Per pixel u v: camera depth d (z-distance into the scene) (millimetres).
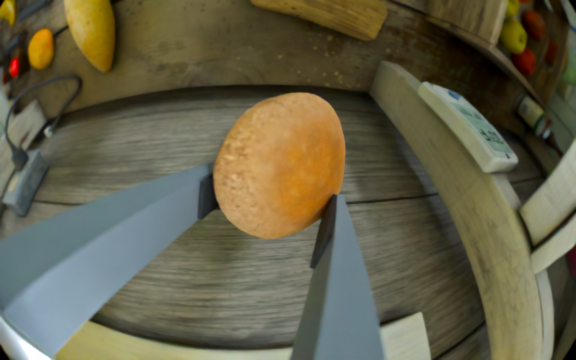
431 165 187
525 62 158
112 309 102
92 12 102
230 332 114
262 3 161
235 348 107
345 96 355
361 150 256
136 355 75
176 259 145
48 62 129
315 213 87
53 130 240
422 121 196
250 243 163
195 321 115
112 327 89
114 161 204
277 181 68
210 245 158
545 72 127
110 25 138
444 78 283
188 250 152
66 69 169
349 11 172
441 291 138
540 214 62
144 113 277
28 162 129
